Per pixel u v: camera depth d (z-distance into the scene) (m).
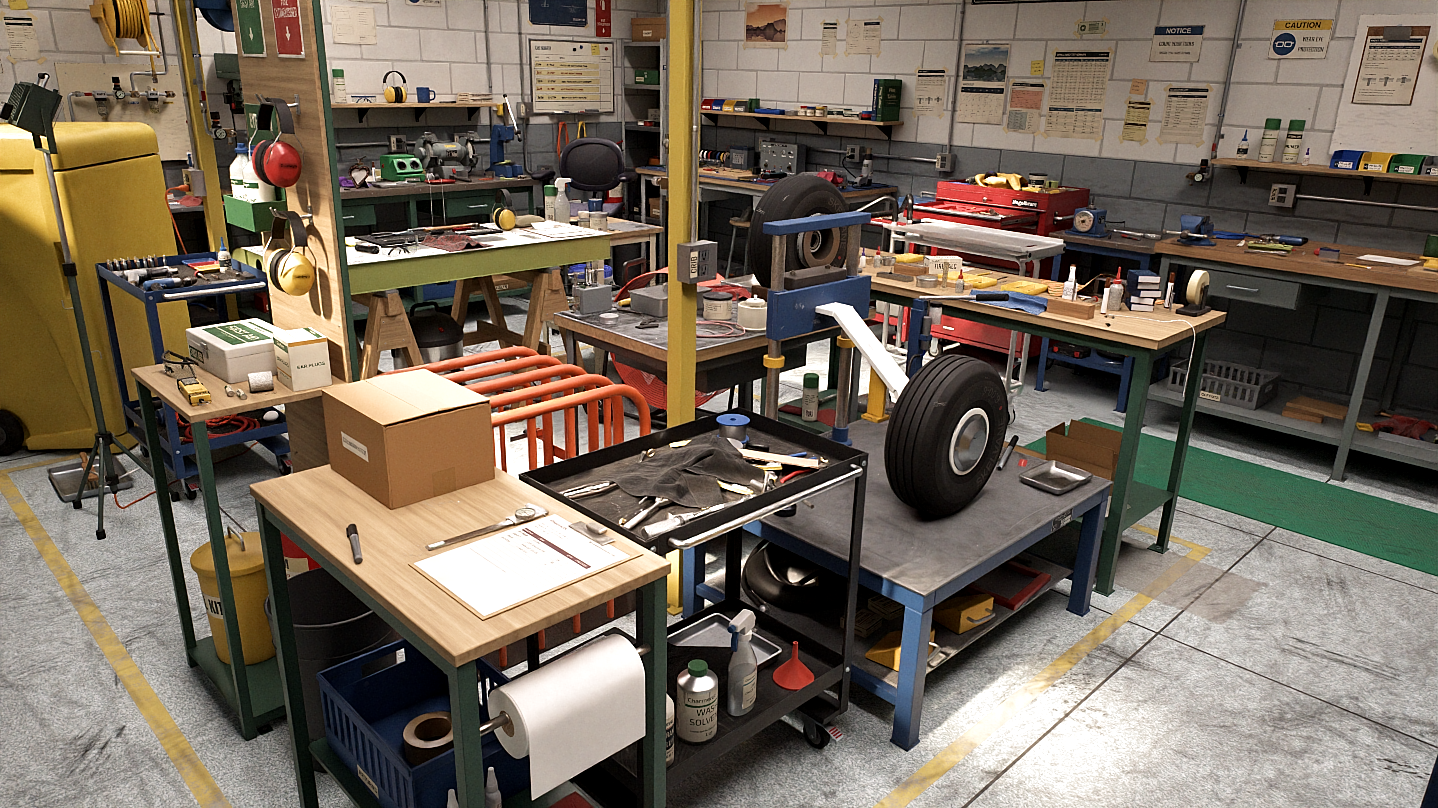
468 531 1.695
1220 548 3.503
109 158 3.998
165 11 5.153
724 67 7.067
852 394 3.575
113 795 2.198
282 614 1.938
